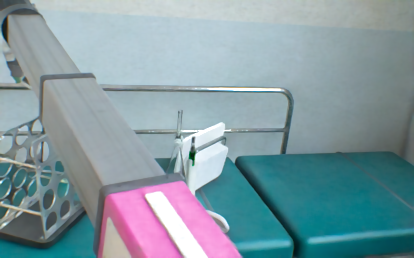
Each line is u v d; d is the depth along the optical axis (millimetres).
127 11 1618
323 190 1567
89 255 1128
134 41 1662
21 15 971
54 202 1148
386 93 2046
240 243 1238
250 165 1695
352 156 1870
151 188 555
